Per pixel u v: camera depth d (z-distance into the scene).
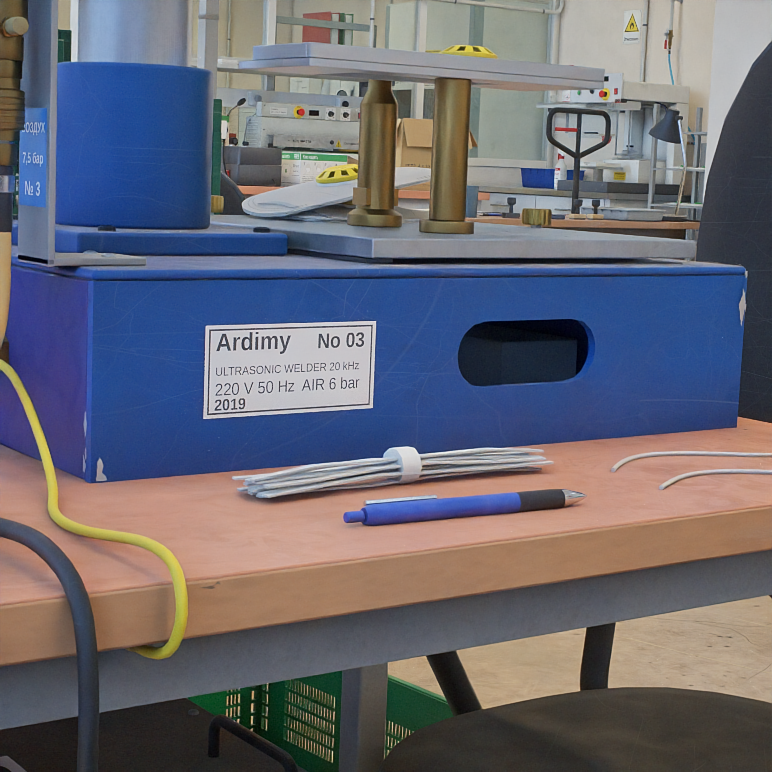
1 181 0.819
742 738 1.398
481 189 9.881
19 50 0.811
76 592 0.620
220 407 0.872
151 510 0.777
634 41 9.772
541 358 1.145
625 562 0.796
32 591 0.626
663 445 1.024
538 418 1.005
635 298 1.039
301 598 0.687
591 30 10.079
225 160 6.587
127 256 0.864
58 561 0.631
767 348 1.477
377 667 1.396
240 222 1.089
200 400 0.865
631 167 9.228
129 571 0.662
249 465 0.888
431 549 0.725
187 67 0.971
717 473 0.932
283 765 1.009
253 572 0.673
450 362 0.959
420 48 9.718
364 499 0.823
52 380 0.868
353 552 0.710
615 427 1.044
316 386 0.906
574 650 3.112
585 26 10.121
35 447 0.891
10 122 0.812
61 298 0.853
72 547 0.698
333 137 9.130
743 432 1.089
